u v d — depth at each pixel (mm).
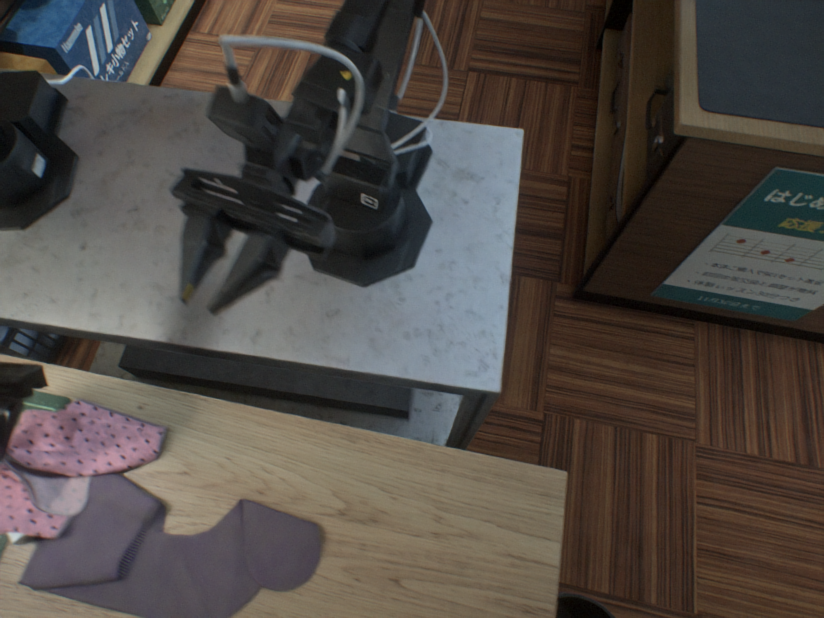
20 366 580
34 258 806
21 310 771
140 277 792
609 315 1687
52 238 821
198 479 666
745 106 987
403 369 732
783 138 960
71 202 848
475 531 640
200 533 638
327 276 792
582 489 1474
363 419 1406
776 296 1432
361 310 769
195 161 880
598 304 1703
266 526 634
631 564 1397
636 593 1370
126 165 877
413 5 647
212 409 702
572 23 2231
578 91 2075
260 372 1355
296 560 625
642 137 1433
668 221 1243
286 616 604
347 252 788
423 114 2031
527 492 658
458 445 1201
